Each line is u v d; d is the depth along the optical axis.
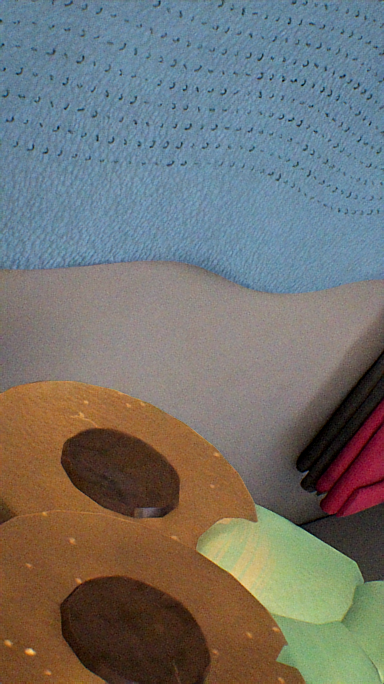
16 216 0.491
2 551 0.078
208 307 0.656
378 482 0.886
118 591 0.078
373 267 0.731
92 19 0.446
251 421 0.793
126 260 0.561
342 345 0.801
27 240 0.506
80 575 0.079
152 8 0.462
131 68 0.478
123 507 0.085
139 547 0.083
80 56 0.455
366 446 0.859
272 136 0.572
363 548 1.009
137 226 0.548
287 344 0.748
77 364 0.612
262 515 0.091
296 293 0.709
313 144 0.599
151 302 0.616
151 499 0.087
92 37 0.453
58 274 0.550
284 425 0.832
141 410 0.094
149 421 0.094
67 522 0.082
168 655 0.076
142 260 0.570
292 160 0.596
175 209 0.558
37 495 0.084
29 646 0.074
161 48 0.481
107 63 0.467
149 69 0.485
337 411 0.871
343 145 0.618
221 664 0.078
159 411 0.095
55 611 0.076
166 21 0.472
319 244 0.668
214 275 0.637
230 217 0.592
